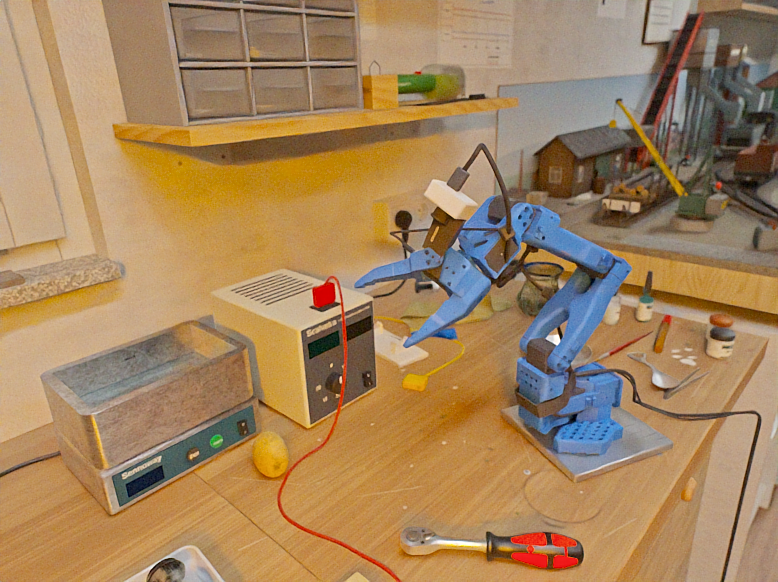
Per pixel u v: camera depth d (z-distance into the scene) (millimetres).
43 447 710
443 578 504
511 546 507
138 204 787
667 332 950
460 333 974
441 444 684
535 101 1506
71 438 601
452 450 672
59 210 743
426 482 622
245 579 511
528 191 1590
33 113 699
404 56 1109
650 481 613
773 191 1706
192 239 859
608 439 639
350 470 645
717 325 898
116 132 734
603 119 1850
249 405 685
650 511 572
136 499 600
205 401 636
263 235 954
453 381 823
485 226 519
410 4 1089
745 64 2516
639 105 2049
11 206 703
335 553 534
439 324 513
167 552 544
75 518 592
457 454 665
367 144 1088
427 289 1179
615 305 978
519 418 710
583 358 867
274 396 746
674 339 926
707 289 1170
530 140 1534
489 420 728
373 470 643
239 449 689
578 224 1438
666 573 945
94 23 699
